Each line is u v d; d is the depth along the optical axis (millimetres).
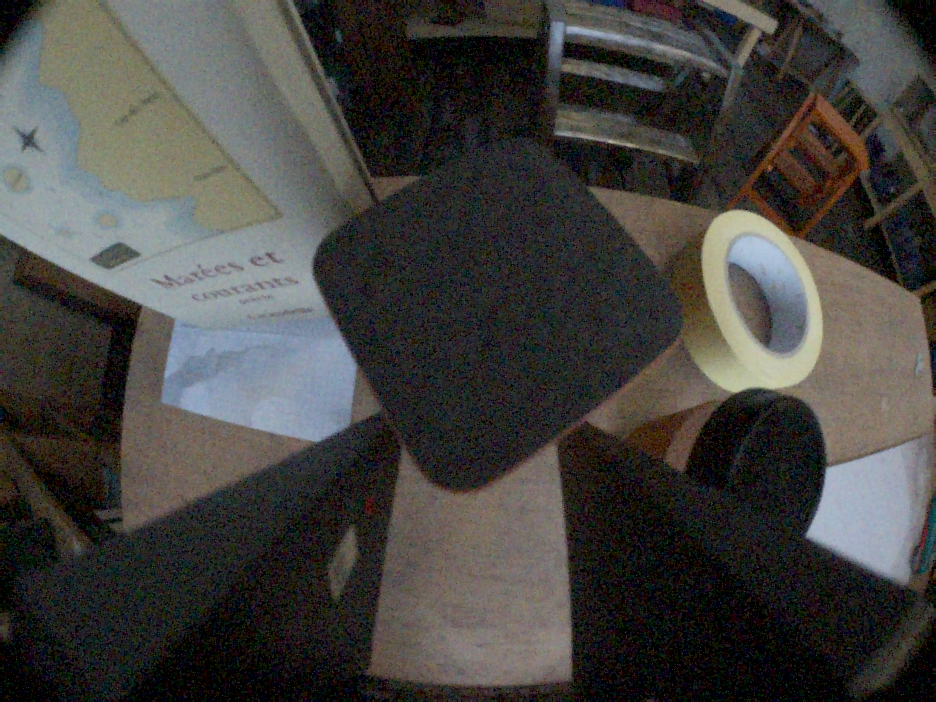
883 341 162
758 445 68
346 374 190
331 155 86
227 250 108
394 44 943
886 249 1026
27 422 541
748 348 141
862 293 176
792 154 1213
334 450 59
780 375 135
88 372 1040
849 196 1135
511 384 74
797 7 753
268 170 73
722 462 70
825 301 179
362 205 116
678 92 620
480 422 73
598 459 65
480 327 78
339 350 193
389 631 152
